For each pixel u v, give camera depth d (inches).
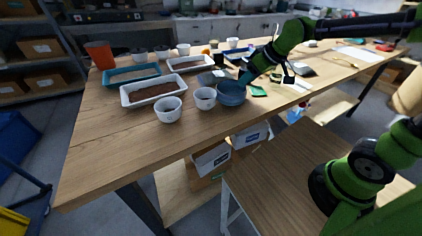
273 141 26.20
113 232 37.28
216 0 103.23
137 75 27.95
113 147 16.63
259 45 44.22
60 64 80.49
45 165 49.44
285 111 60.15
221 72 29.27
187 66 32.33
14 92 66.60
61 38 62.99
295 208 18.37
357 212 15.44
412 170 54.53
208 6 104.33
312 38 13.26
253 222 17.21
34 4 61.25
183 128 19.29
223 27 93.44
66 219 38.81
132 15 68.43
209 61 34.16
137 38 92.60
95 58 28.22
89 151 16.11
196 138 18.15
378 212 8.11
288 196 19.39
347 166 16.22
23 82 69.26
